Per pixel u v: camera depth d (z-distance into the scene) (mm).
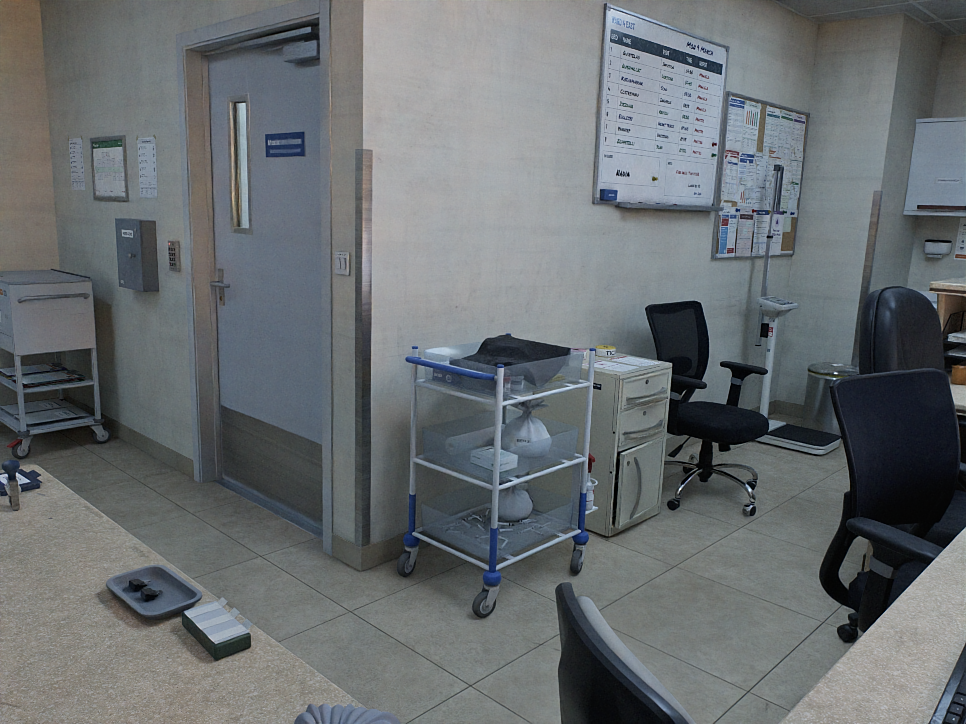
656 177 4079
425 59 2901
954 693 1068
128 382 4479
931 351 2773
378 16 2721
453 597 2904
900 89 5063
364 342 2909
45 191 4905
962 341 3204
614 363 3552
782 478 4343
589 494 3149
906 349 2637
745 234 4937
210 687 1052
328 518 3191
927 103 5501
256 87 3381
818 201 5386
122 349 4481
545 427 3015
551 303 3675
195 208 3716
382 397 3019
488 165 3227
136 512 3585
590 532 3530
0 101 4653
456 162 3096
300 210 3263
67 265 4929
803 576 3168
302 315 3347
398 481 3153
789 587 3070
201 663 1105
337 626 2680
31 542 1468
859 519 1933
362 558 3070
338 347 3013
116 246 4364
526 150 3378
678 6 4029
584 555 3293
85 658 1108
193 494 3824
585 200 3734
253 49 3361
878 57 5019
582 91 3585
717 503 3935
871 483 2088
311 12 2863
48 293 4199
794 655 2595
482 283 3316
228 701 1024
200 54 3614
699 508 3861
